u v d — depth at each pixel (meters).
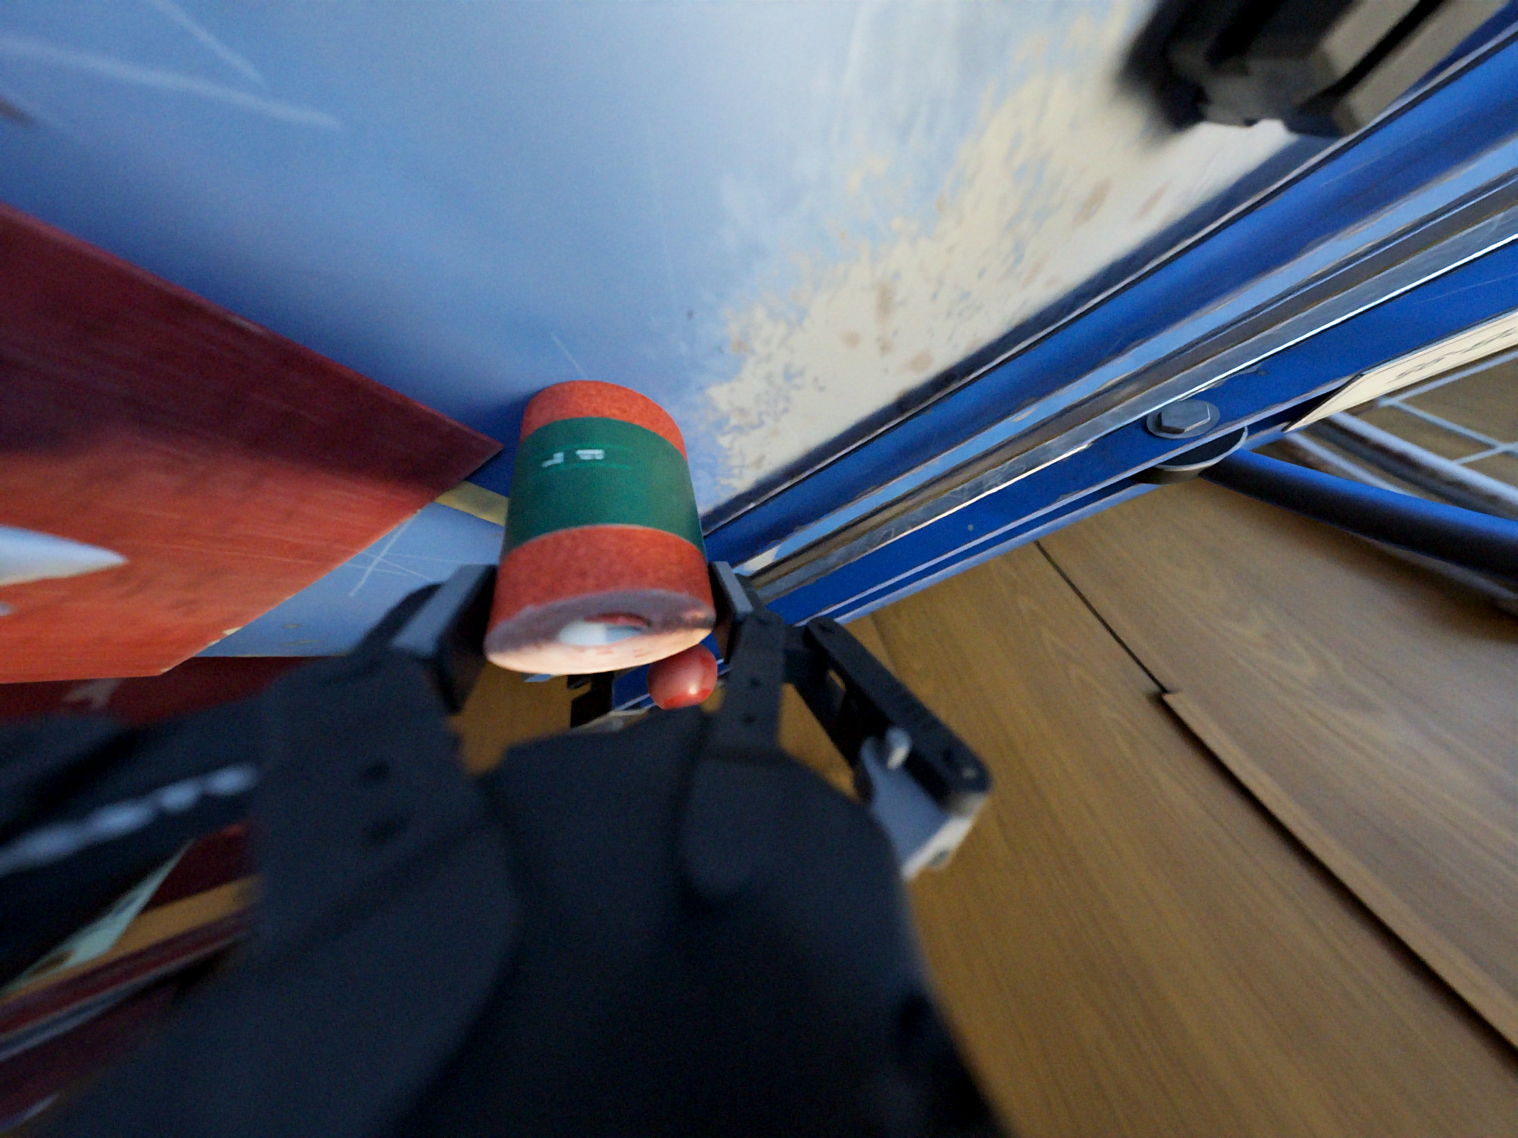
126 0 0.075
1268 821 0.380
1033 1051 0.390
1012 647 0.506
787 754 0.066
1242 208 0.159
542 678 0.228
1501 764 0.359
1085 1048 0.380
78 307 0.097
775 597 0.270
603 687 0.294
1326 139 0.150
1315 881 0.364
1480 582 0.394
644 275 0.109
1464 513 0.156
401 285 0.101
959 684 0.517
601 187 0.094
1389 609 0.402
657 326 0.121
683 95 0.088
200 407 0.113
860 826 0.057
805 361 0.147
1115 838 0.408
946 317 0.151
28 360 0.103
